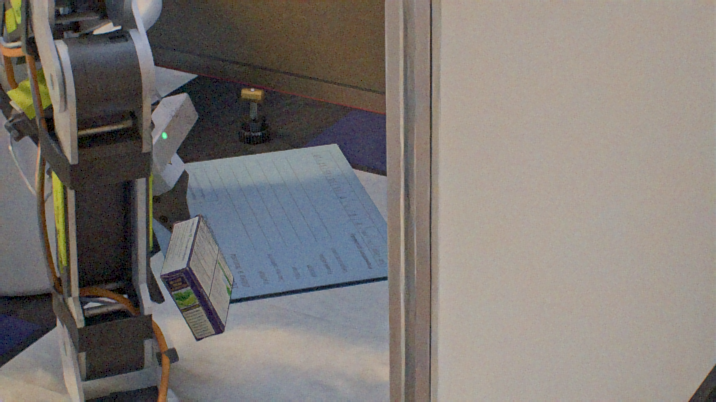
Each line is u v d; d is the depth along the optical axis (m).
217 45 2.272
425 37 1.018
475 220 1.112
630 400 1.474
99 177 1.298
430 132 1.043
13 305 1.786
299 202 1.963
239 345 1.712
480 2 1.050
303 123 2.161
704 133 1.498
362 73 2.178
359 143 2.109
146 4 1.744
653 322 1.484
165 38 2.309
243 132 2.104
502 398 1.217
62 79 1.241
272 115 2.184
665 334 1.522
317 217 1.931
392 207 1.078
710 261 1.596
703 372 1.654
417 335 1.109
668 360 1.546
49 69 1.263
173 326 1.745
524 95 1.138
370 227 1.908
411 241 1.090
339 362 1.682
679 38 1.387
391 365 1.129
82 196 1.362
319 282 1.805
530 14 1.119
